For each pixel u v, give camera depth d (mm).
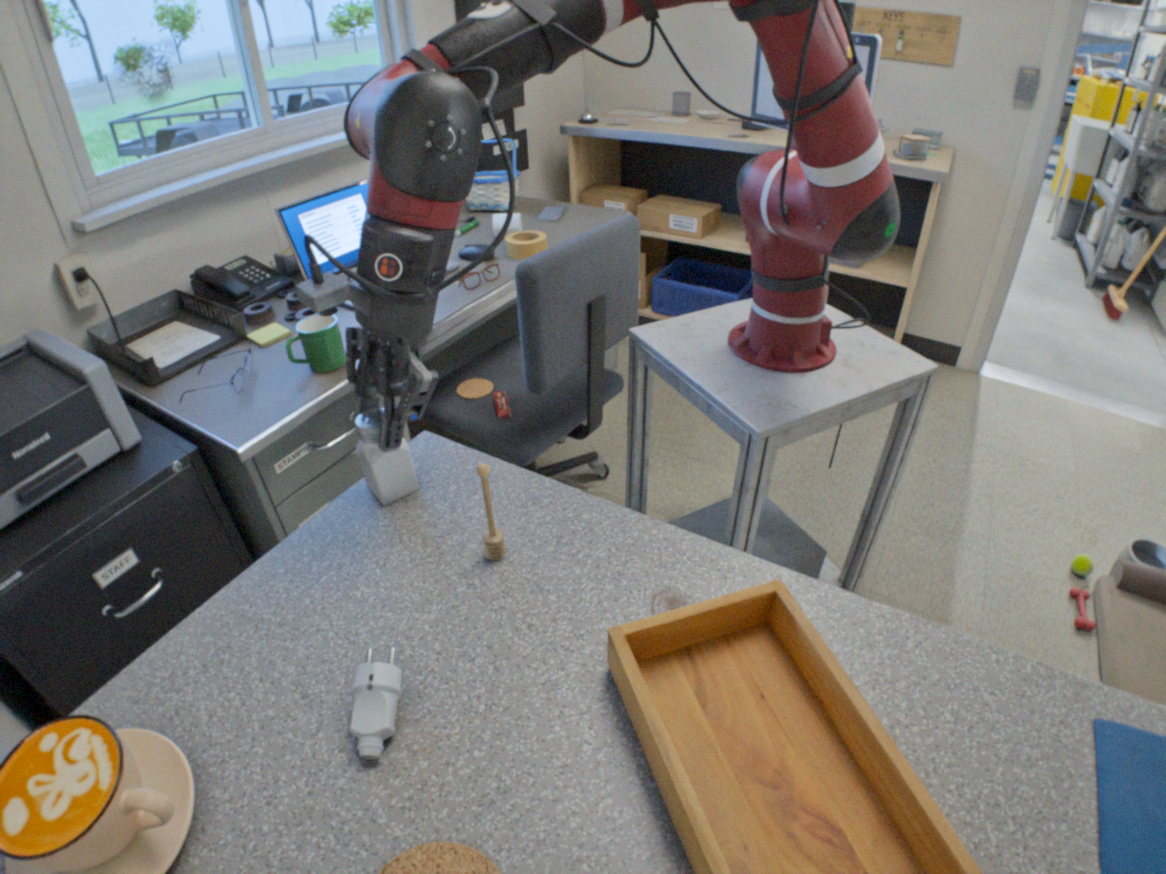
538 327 1265
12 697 1049
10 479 903
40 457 942
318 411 1173
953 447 2162
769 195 895
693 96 2603
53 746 361
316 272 506
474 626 536
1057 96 1868
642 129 2333
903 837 368
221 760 434
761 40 610
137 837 375
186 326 1443
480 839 393
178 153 1450
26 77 1059
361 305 541
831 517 1903
